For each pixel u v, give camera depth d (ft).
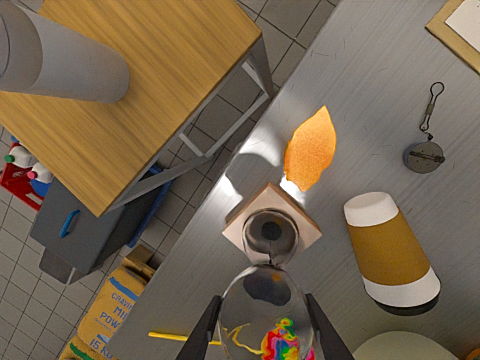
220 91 3.659
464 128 0.705
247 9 3.330
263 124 0.797
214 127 3.809
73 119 1.326
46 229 2.954
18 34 0.698
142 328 1.110
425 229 0.794
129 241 3.940
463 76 0.675
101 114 1.291
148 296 1.057
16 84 0.763
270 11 3.291
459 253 0.795
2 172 3.324
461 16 0.632
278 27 3.322
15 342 5.928
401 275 0.639
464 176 0.736
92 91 1.043
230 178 0.862
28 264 5.208
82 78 0.949
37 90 0.847
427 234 0.797
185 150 3.982
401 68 0.695
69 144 1.369
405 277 0.636
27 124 1.382
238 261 0.940
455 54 0.666
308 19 3.240
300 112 0.769
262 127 0.800
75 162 1.391
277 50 3.394
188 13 1.099
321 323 0.389
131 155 1.321
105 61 1.047
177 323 1.068
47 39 0.787
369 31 0.686
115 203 1.526
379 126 0.741
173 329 1.080
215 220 0.913
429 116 0.706
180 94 1.196
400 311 0.664
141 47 1.171
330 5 3.161
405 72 0.695
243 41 1.090
